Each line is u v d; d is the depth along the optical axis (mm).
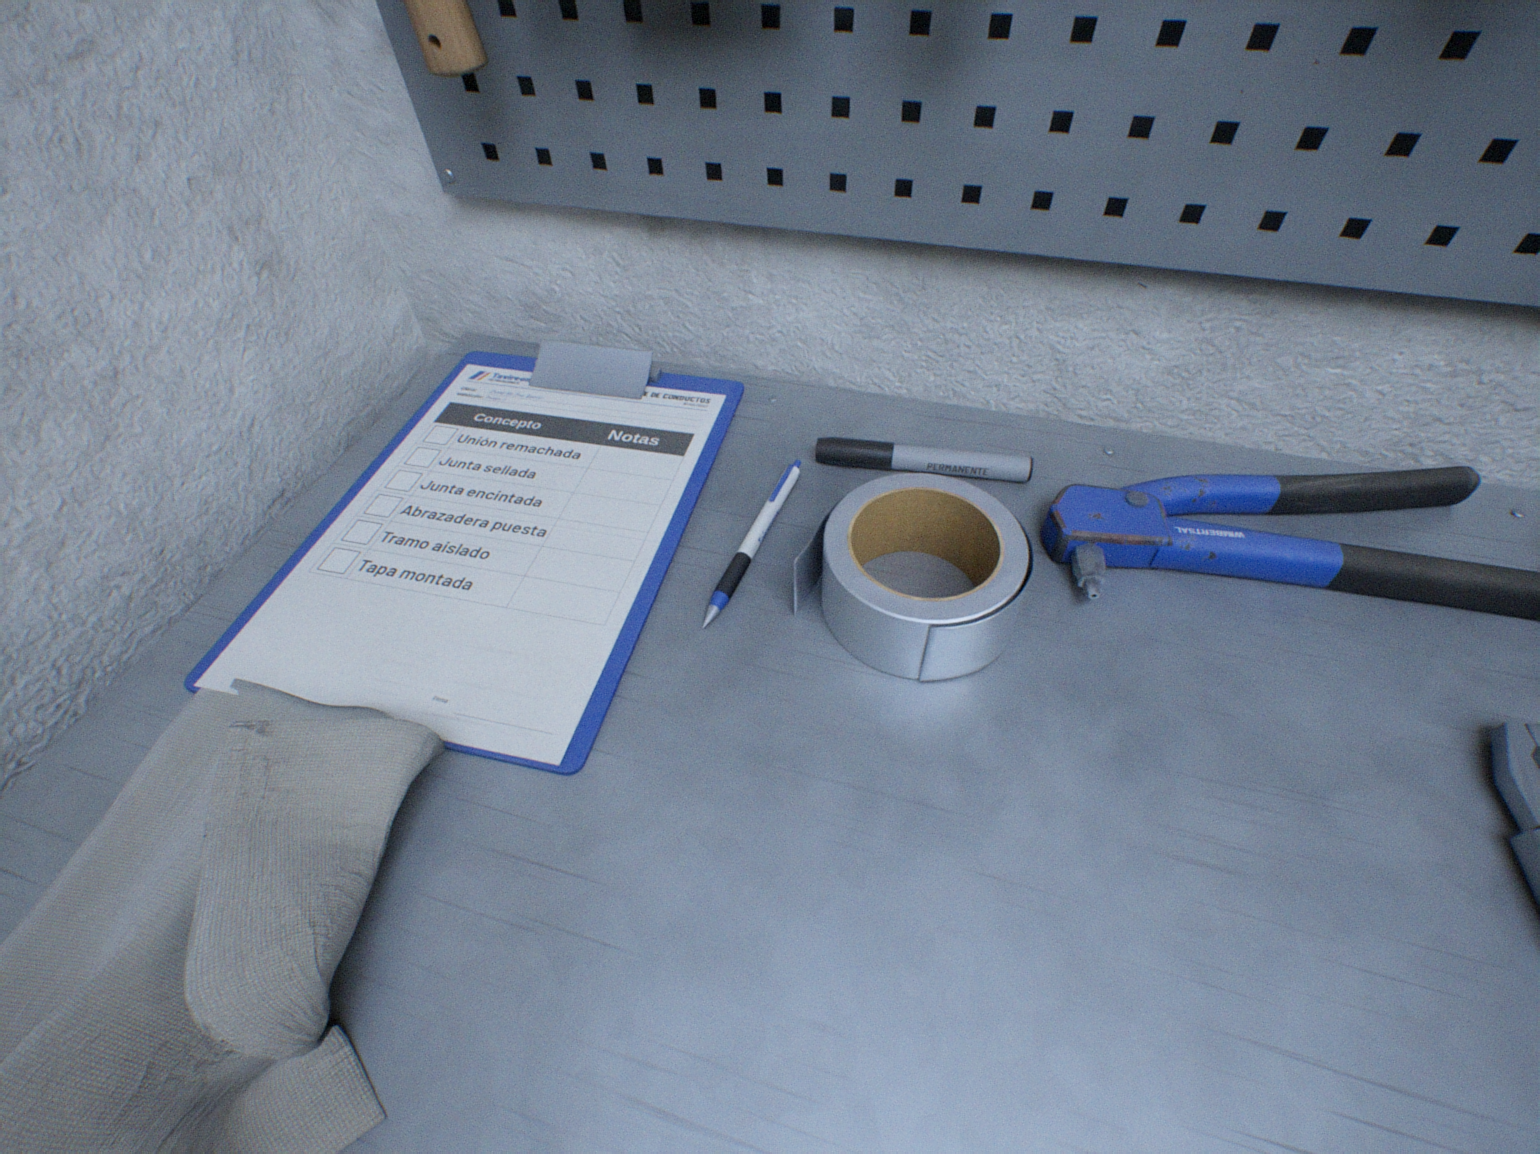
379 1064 279
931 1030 281
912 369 520
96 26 371
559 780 351
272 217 481
